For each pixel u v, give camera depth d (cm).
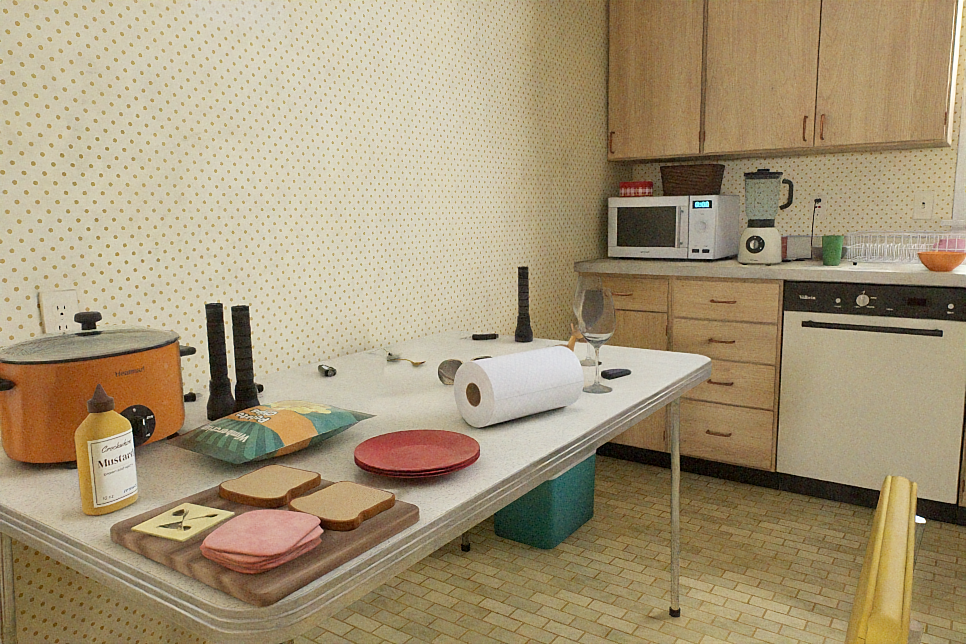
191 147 163.8
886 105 272.4
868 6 271.4
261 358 184.2
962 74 285.0
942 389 250.4
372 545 86.7
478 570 233.2
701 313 294.5
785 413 281.2
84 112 144.1
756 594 216.2
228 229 173.4
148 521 90.5
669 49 315.3
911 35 265.1
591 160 328.4
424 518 95.1
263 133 179.7
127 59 150.4
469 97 248.8
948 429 251.0
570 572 230.9
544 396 137.2
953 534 253.5
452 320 250.2
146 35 153.4
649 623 202.0
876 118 274.8
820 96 284.5
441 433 123.2
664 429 309.8
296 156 188.7
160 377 125.0
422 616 207.3
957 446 250.2
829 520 266.1
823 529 258.8
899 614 57.7
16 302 136.5
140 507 100.3
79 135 143.6
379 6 209.8
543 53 287.0
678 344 301.8
